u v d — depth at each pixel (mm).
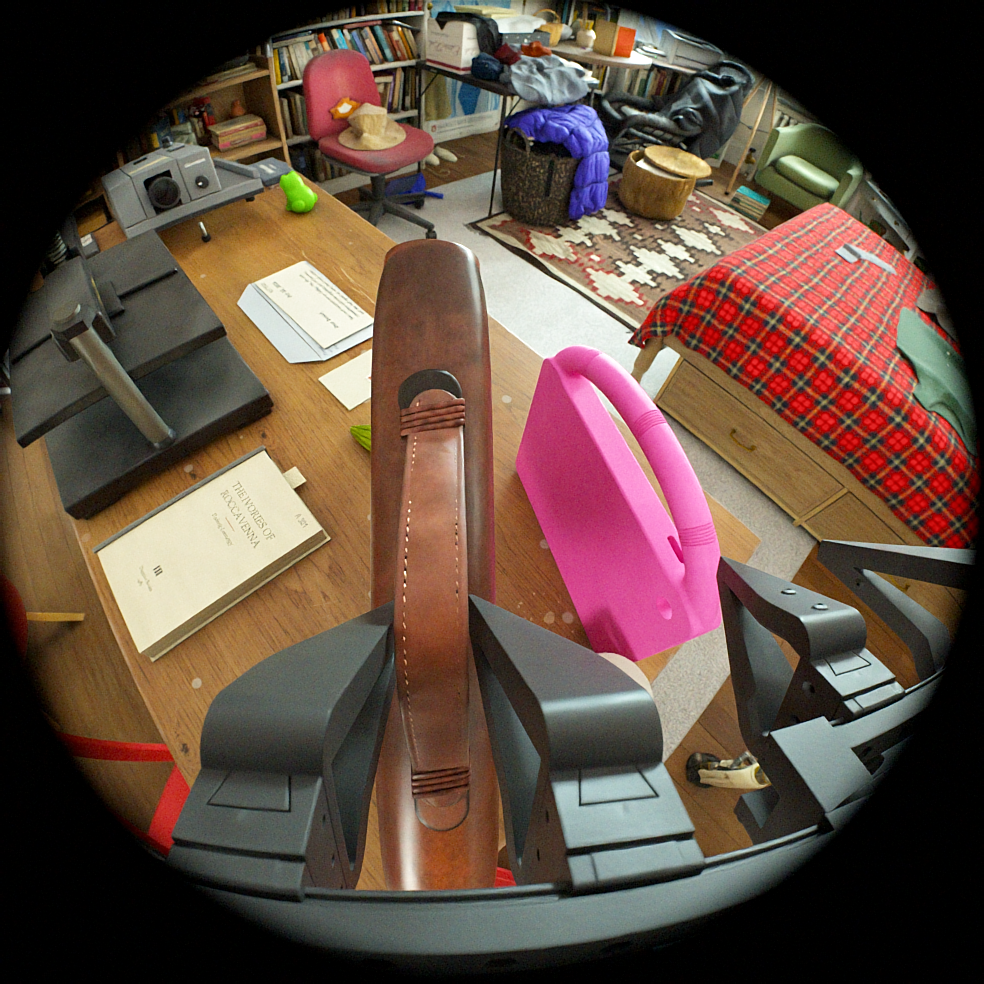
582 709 67
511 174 2145
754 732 122
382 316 159
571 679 76
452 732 122
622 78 2784
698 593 263
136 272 493
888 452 1092
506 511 512
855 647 100
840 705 88
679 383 1546
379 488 154
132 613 387
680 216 2615
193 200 672
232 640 411
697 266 2303
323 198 853
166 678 384
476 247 2182
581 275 2128
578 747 64
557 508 442
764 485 1493
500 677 95
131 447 466
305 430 547
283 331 629
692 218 2621
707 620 269
